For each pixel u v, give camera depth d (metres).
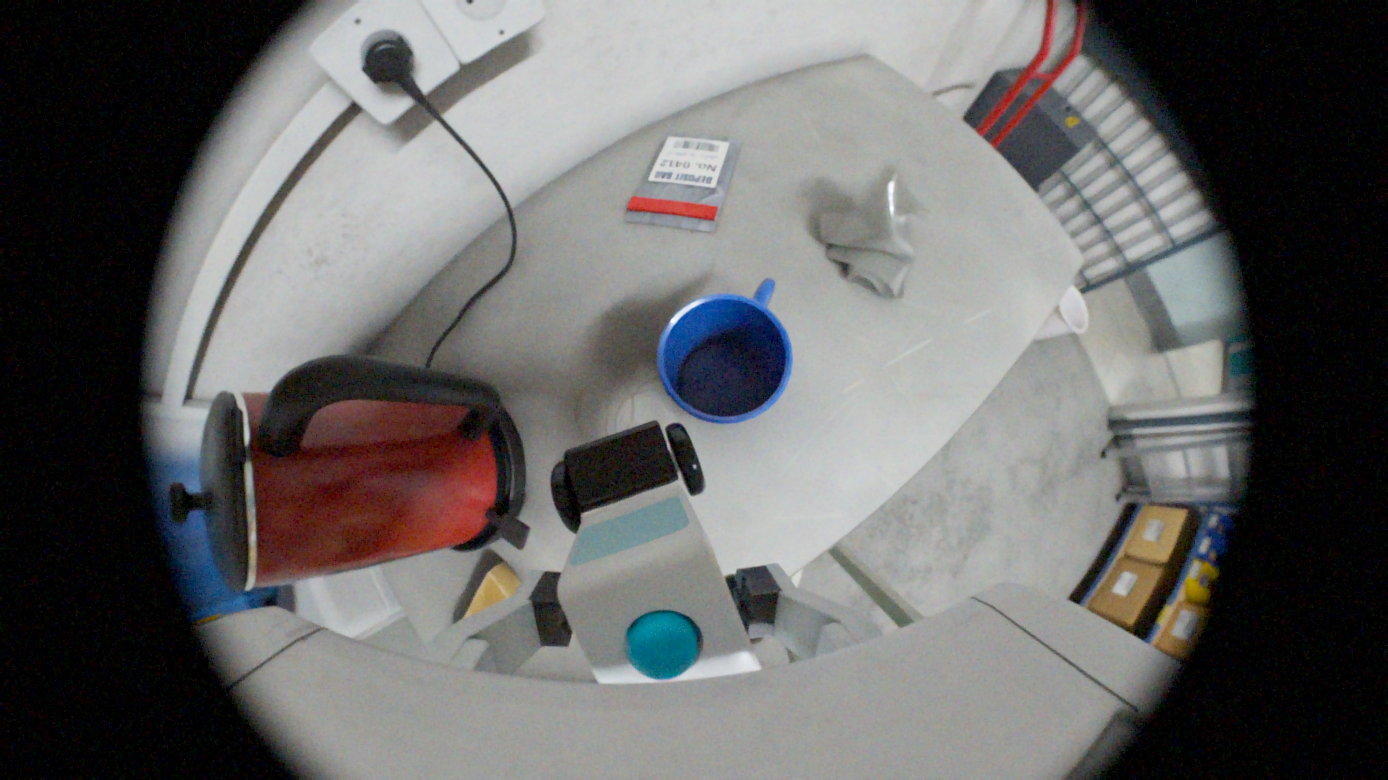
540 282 0.289
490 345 0.284
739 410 0.252
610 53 0.206
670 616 0.063
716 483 0.251
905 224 0.273
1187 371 0.909
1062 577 0.903
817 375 0.258
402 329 0.299
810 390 0.256
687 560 0.068
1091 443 0.985
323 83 0.077
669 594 0.066
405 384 0.120
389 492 0.133
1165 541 0.545
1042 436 1.028
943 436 0.241
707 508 0.249
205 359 0.109
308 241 0.155
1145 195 0.402
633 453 0.118
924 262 0.266
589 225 0.295
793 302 0.268
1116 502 0.910
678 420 0.260
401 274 0.270
